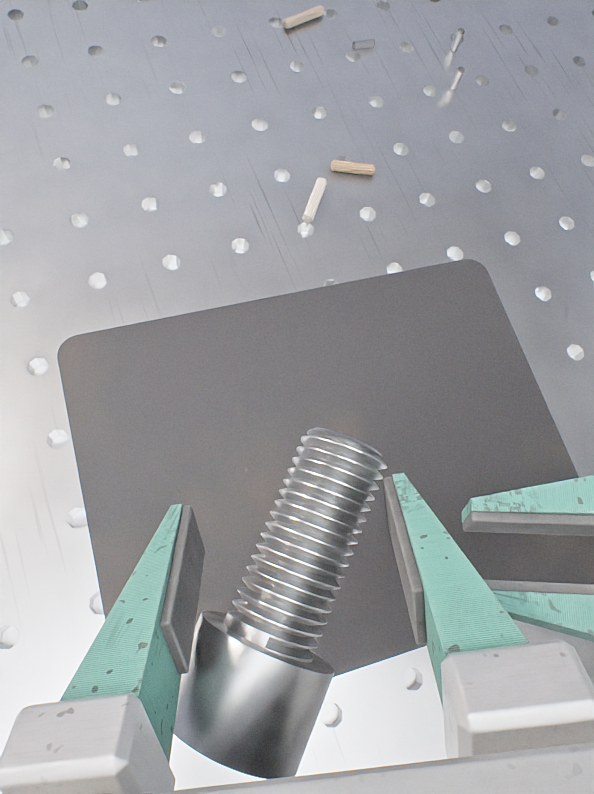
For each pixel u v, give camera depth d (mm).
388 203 470
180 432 383
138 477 370
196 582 128
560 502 120
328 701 344
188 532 128
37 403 382
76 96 469
